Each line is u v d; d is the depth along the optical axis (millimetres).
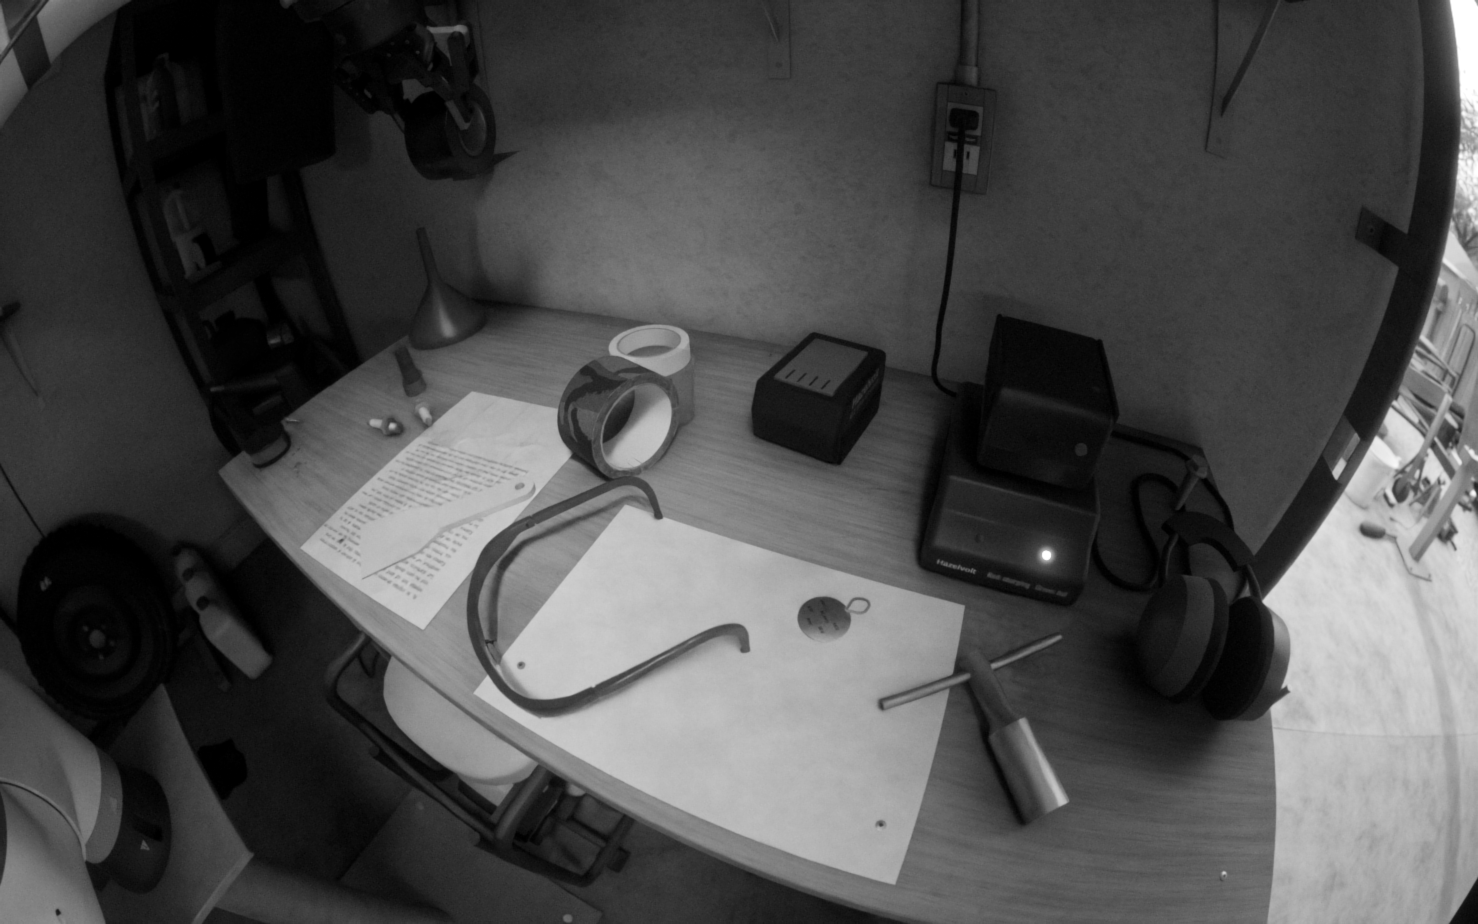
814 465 498
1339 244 265
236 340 1178
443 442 554
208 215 1091
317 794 869
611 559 417
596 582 398
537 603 383
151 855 176
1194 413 470
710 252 657
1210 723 241
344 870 732
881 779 267
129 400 974
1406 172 152
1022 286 505
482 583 356
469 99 366
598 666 340
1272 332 367
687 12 472
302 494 490
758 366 649
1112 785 232
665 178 619
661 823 254
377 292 1067
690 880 816
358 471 519
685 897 787
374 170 833
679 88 536
